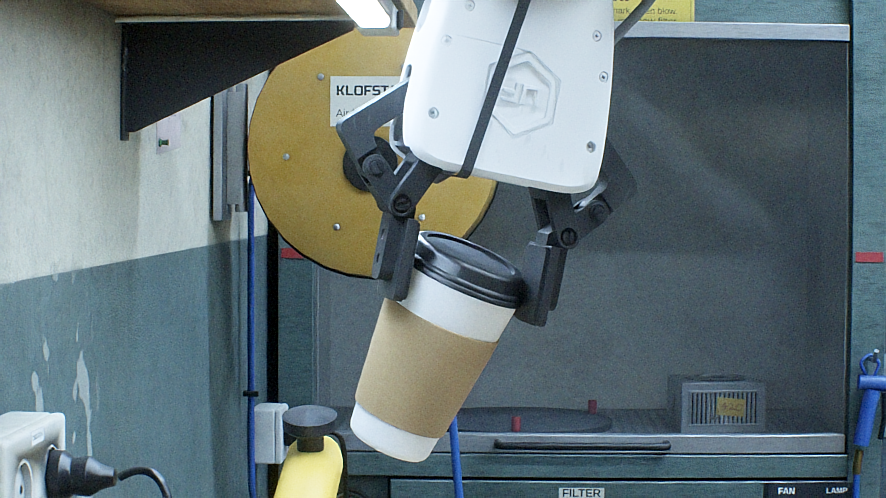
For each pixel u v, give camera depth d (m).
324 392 3.134
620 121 3.193
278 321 2.603
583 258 3.203
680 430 2.893
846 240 2.807
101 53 1.532
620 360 3.205
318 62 2.070
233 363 2.296
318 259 2.094
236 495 2.319
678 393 2.916
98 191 1.529
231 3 1.479
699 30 2.567
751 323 3.192
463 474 2.597
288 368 2.604
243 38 1.615
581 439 2.593
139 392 1.705
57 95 1.382
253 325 2.336
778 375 3.193
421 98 0.808
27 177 1.297
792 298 3.187
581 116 0.830
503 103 0.818
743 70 3.179
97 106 1.521
